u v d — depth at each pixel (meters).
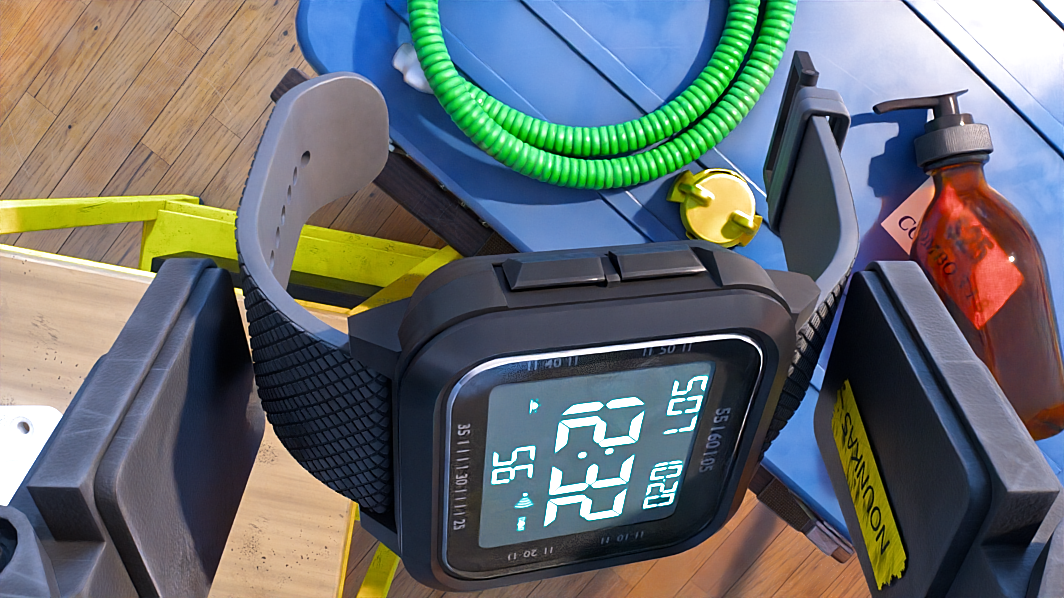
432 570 0.095
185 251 1.039
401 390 0.080
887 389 0.098
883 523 0.098
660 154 0.450
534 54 0.462
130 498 0.082
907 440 0.093
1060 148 0.464
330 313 0.534
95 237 1.202
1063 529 0.075
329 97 0.143
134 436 0.083
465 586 0.099
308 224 1.198
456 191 0.472
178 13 1.164
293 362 0.093
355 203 1.194
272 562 0.547
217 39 1.168
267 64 1.172
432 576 0.096
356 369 0.087
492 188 0.471
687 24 0.460
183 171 1.190
